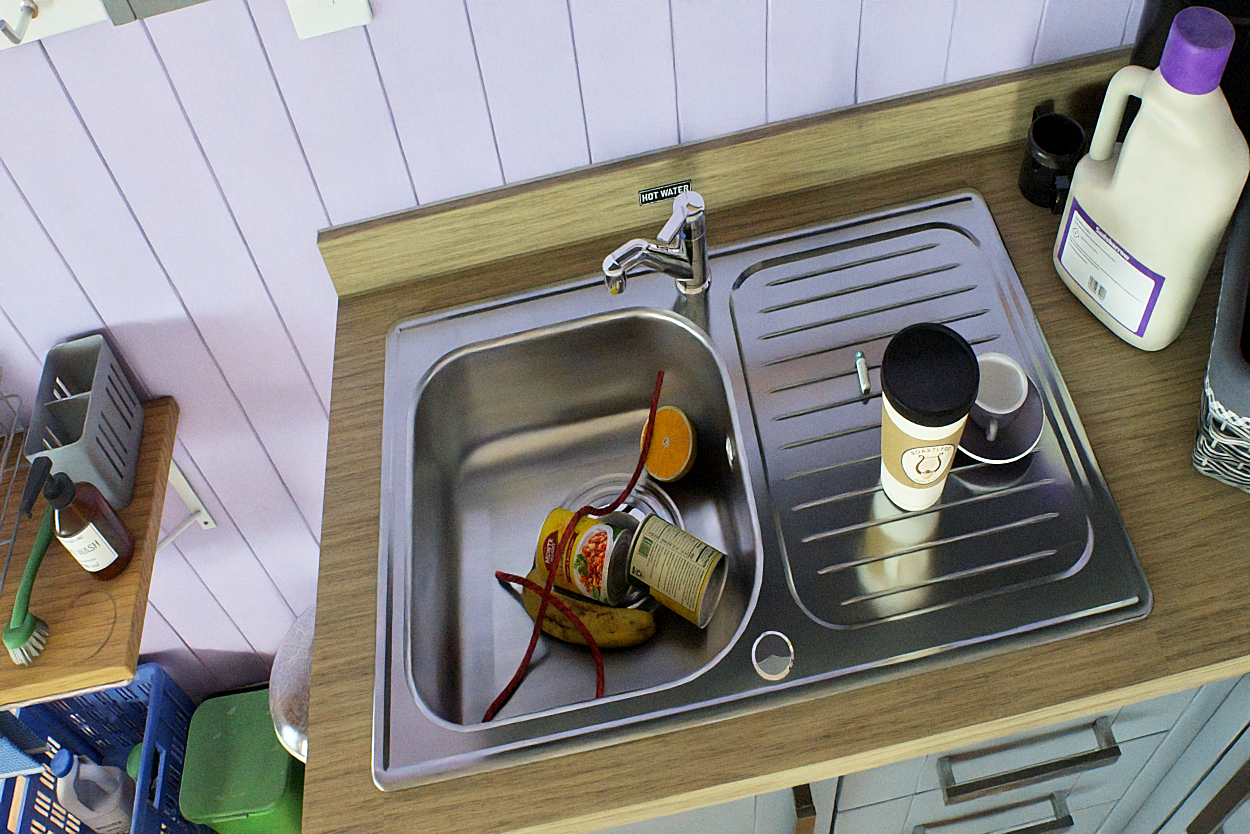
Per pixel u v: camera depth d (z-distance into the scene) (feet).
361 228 3.785
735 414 3.427
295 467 4.758
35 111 3.271
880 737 2.774
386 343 3.805
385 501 3.411
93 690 3.784
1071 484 3.120
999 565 3.004
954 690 2.816
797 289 3.710
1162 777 3.666
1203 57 2.719
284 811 5.487
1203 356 3.297
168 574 5.203
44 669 3.627
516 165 3.745
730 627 3.543
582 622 3.509
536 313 3.794
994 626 2.898
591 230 3.938
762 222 3.895
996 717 2.758
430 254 3.897
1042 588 2.940
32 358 4.024
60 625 3.723
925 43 3.640
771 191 3.939
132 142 3.420
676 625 3.592
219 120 3.414
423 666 3.214
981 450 3.173
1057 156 3.569
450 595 3.675
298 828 5.715
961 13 3.572
